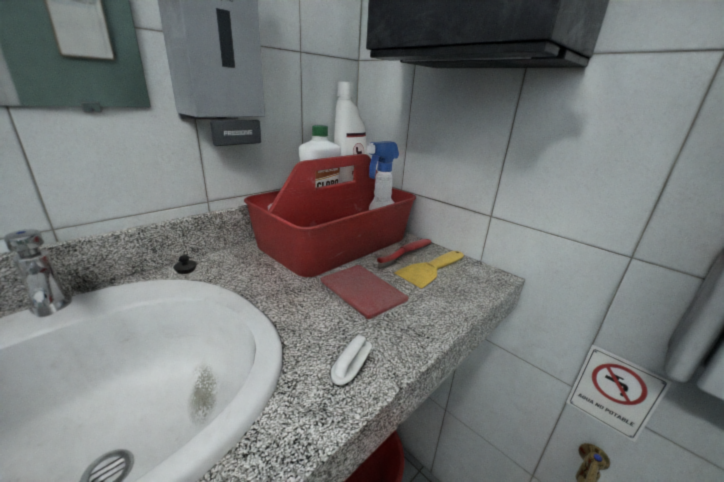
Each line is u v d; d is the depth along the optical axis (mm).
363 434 375
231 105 563
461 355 546
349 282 626
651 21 468
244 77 563
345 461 365
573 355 667
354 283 624
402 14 499
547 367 713
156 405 520
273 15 670
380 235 755
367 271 668
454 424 962
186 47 491
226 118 661
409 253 775
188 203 674
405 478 1083
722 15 422
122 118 552
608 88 520
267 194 760
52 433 466
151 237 627
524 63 524
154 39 548
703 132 460
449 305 590
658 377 569
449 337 511
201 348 571
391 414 417
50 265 480
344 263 703
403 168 851
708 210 477
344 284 619
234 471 317
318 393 404
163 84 577
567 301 648
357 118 771
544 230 644
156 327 545
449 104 715
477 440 914
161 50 559
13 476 417
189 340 566
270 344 453
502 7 402
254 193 775
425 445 1084
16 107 464
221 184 710
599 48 515
